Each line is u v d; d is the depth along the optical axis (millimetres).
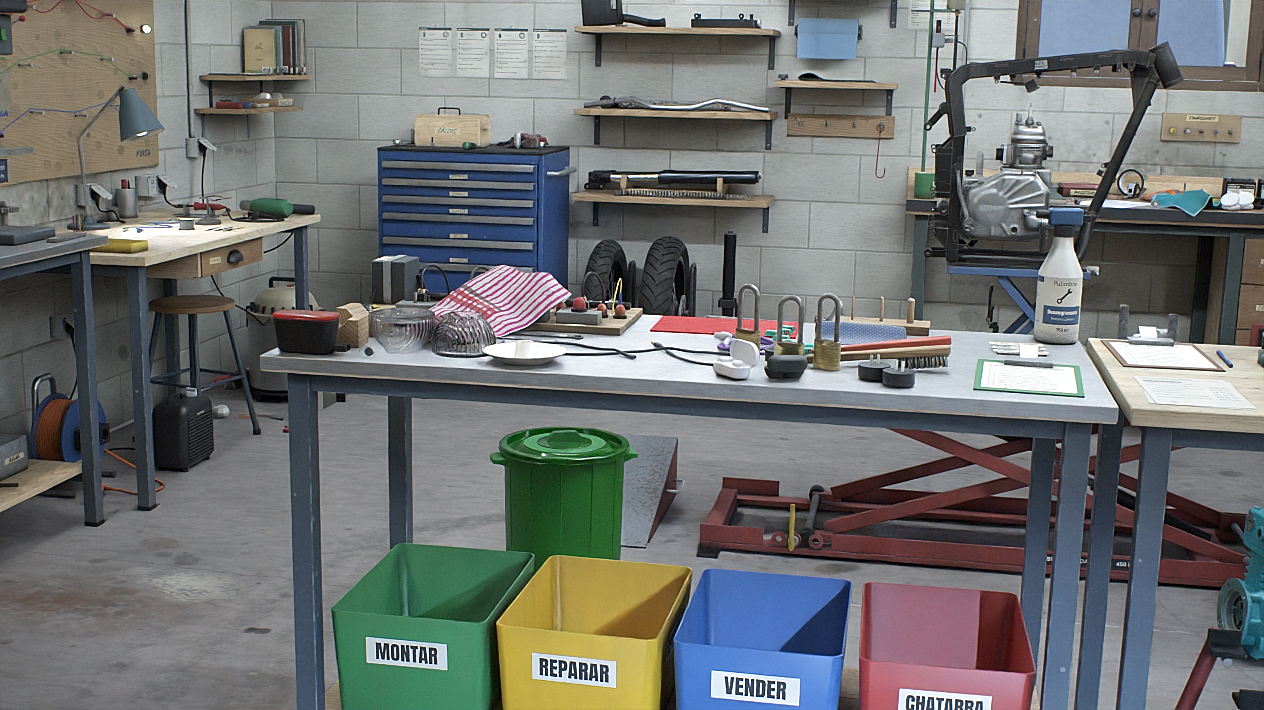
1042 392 2286
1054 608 2327
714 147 6188
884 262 6141
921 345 2511
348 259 6603
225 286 6172
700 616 2797
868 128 6029
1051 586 2337
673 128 6207
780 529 4369
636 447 4621
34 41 4681
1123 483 4354
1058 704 2355
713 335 2731
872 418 2335
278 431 5396
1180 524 4118
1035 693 2813
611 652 2517
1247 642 3396
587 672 2536
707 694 2503
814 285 6216
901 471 4441
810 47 5911
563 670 2545
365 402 5879
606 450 3659
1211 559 4040
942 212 3997
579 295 6425
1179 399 2264
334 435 5355
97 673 3250
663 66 6166
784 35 6045
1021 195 3937
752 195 5913
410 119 6424
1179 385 2366
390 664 2609
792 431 5546
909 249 6110
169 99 5612
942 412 2264
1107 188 3990
